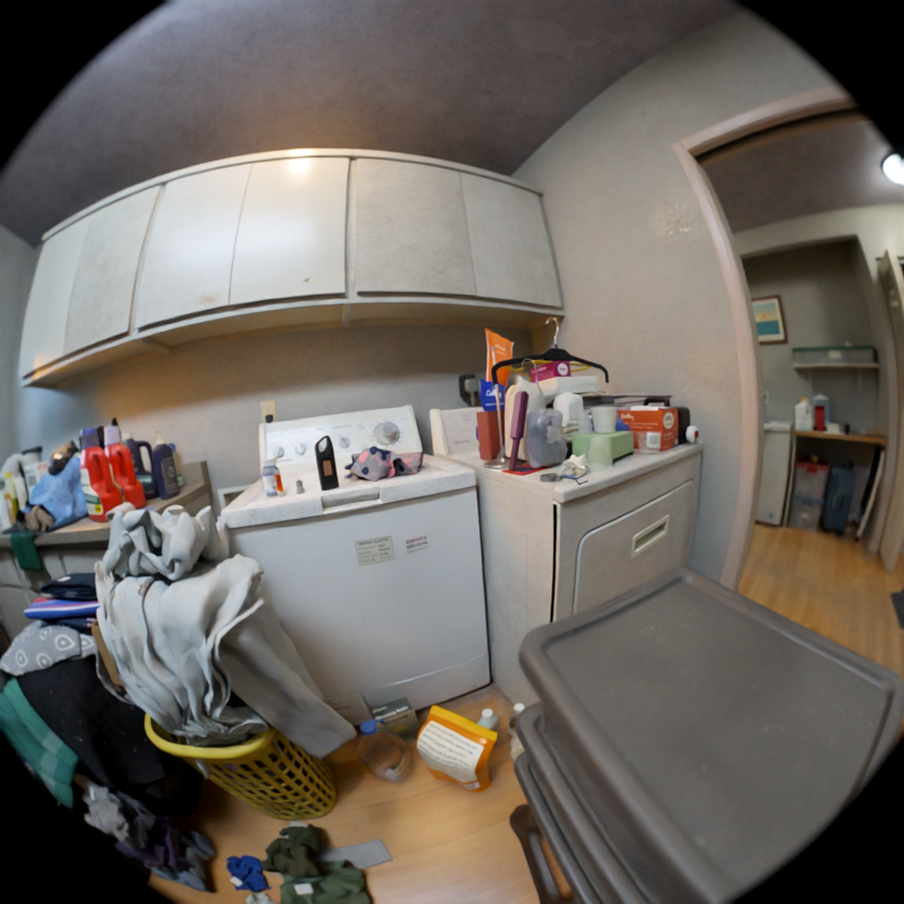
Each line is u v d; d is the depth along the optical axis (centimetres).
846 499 86.2
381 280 101.2
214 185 65.2
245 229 76.6
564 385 84.5
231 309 81.9
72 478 46.8
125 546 30.1
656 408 83.3
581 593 60.2
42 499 32.1
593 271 116.1
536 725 29.7
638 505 66.3
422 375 145.1
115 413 82.3
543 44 39.5
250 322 100.8
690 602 28.1
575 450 76.4
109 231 45.0
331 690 70.3
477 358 156.0
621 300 107.0
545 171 119.1
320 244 90.0
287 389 120.4
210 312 78.5
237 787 25.4
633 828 6.0
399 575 76.7
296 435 113.1
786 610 72.9
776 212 78.6
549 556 58.9
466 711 83.7
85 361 61.0
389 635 76.8
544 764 22.4
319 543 67.7
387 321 134.7
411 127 97.4
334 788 46.8
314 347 123.3
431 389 147.5
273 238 82.1
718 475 80.2
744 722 9.5
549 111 83.8
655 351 98.2
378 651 75.8
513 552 72.3
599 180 92.8
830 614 49.8
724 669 16.2
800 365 124.9
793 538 121.2
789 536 125.8
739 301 60.1
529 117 90.3
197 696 24.5
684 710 14.3
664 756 10.8
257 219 77.7
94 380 73.6
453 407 153.0
